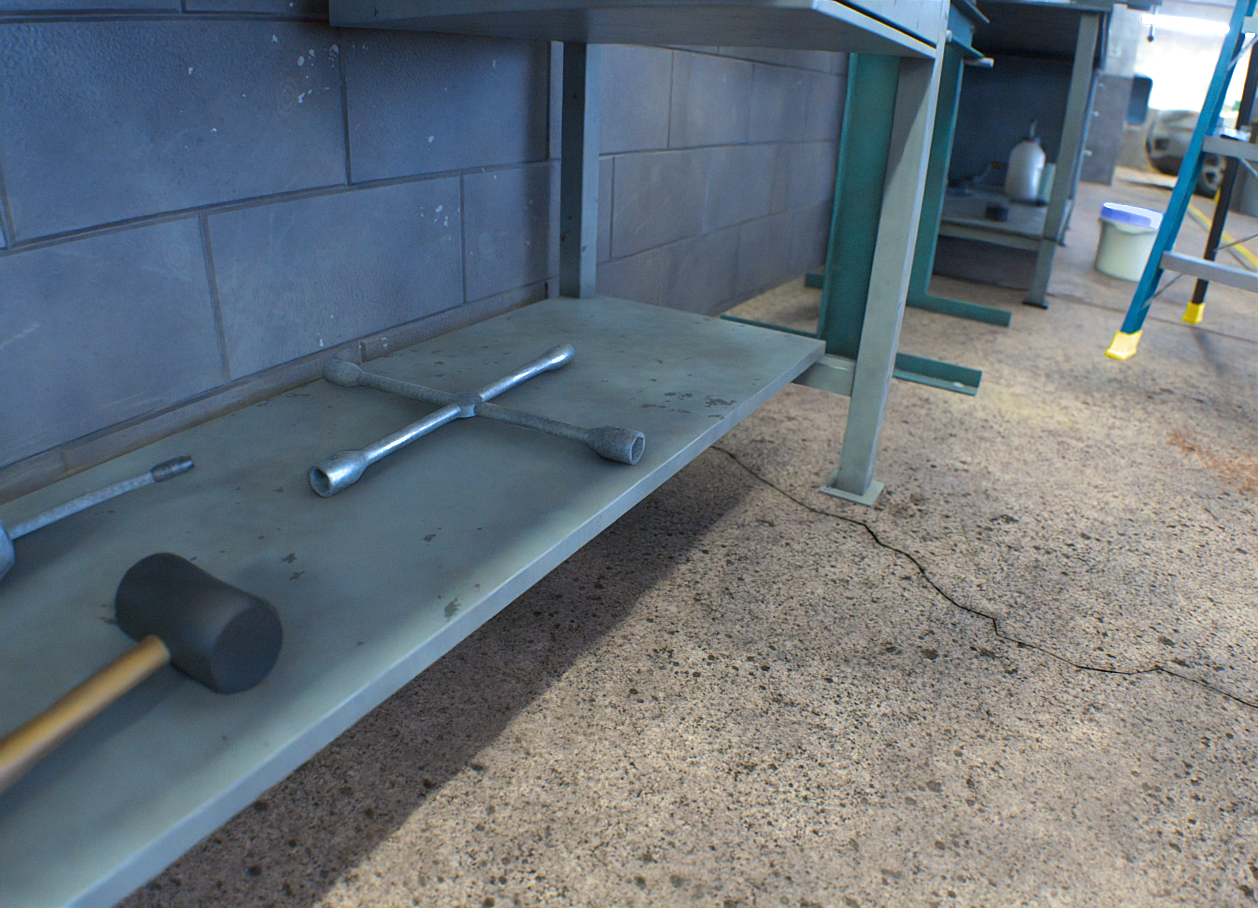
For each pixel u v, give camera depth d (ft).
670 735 2.289
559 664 2.557
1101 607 2.910
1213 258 7.121
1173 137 27.085
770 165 6.505
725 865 1.877
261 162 2.570
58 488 2.073
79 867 1.025
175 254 2.393
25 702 1.319
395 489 2.178
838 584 3.031
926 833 1.963
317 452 2.364
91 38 1.928
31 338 2.045
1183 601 2.944
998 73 10.919
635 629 2.741
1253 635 2.726
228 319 2.643
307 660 1.520
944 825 1.986
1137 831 1.927
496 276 3.876
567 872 1.842
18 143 1.851
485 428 2.574
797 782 2.132
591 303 4.018
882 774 2.158
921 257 6.801
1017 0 6.397
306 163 2.734
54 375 2.138
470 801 2.027
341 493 2.142
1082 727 2.313
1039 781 2.117
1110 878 1.795
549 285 4.279
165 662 1.362
